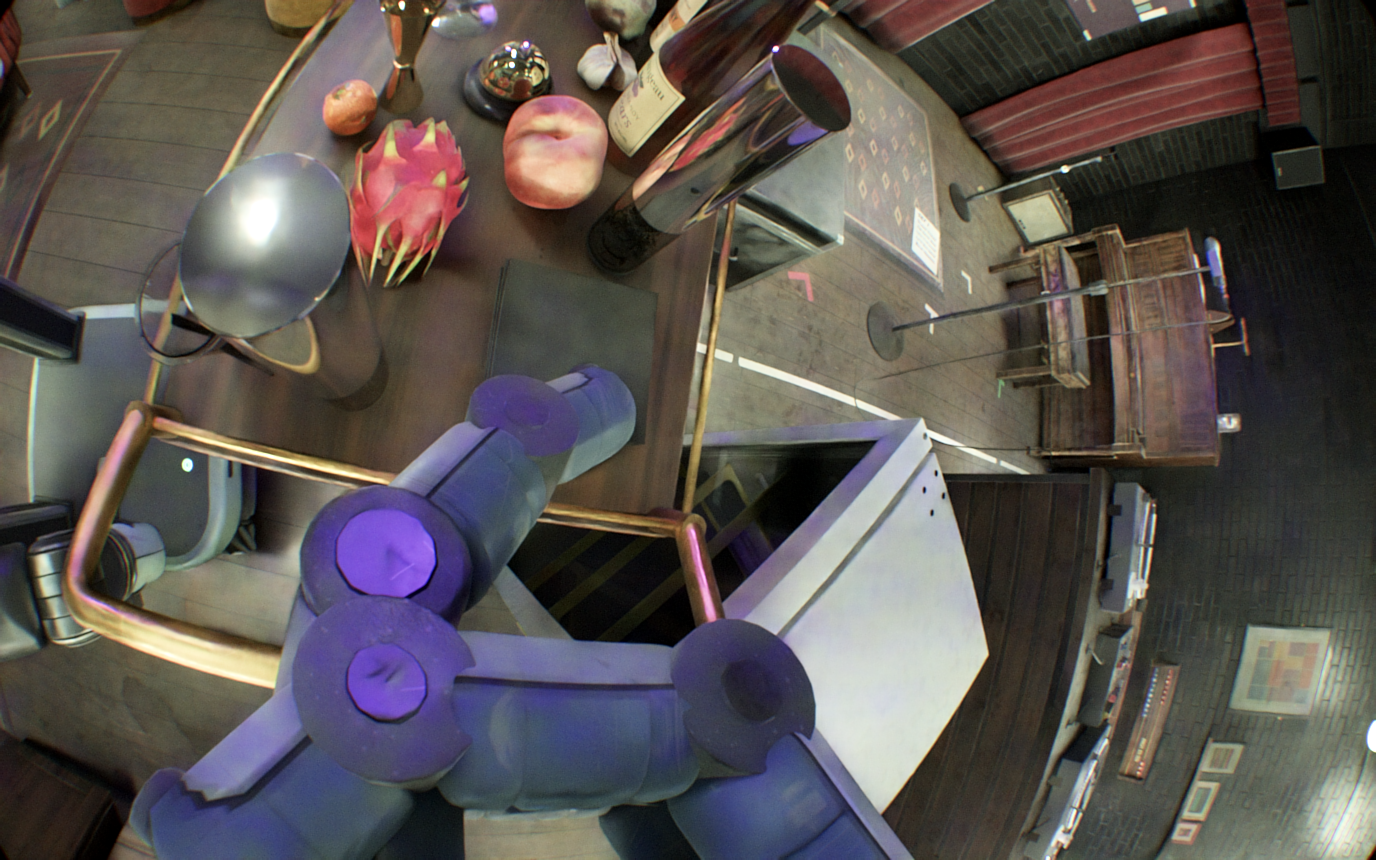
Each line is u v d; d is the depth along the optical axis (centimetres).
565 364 36.0
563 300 35.9
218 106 66.8
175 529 52.3
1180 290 194.5
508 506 6.3
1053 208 252.5
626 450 41.1
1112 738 199.7
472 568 5.2
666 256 43.7
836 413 169.4
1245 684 128.8
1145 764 169.7
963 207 235.4
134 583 19.1
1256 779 91.7
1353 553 78.5
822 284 169.1
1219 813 104.0
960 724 114.1
